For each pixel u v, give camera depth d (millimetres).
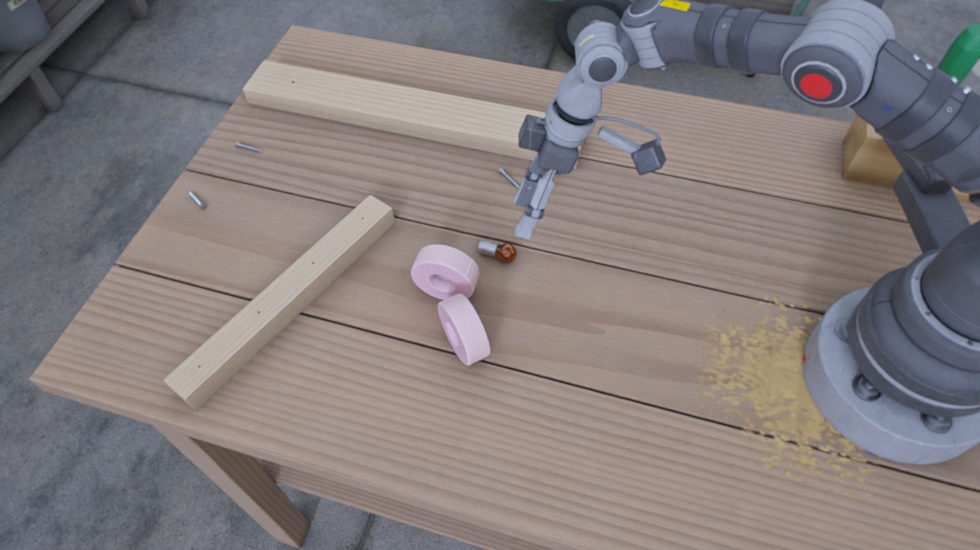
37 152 1989
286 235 814
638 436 662
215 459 947
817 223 802
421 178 860
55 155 1979
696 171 853
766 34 488
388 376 706
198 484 1423
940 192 658
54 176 1932
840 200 820
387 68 981
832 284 754
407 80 965
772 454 648
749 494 628
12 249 1789
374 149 890
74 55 2237
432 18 2295
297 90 924
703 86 2067
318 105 909
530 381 698
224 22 2315
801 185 835
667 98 929
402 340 736
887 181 823
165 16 2343
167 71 2178
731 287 755
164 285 778
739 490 630
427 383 700
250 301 763
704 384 691
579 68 576
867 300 615
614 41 563
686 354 710
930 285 551
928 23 2206
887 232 792
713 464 645
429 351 721
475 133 868
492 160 874
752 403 678
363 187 854
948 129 451
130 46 2255
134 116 2064
